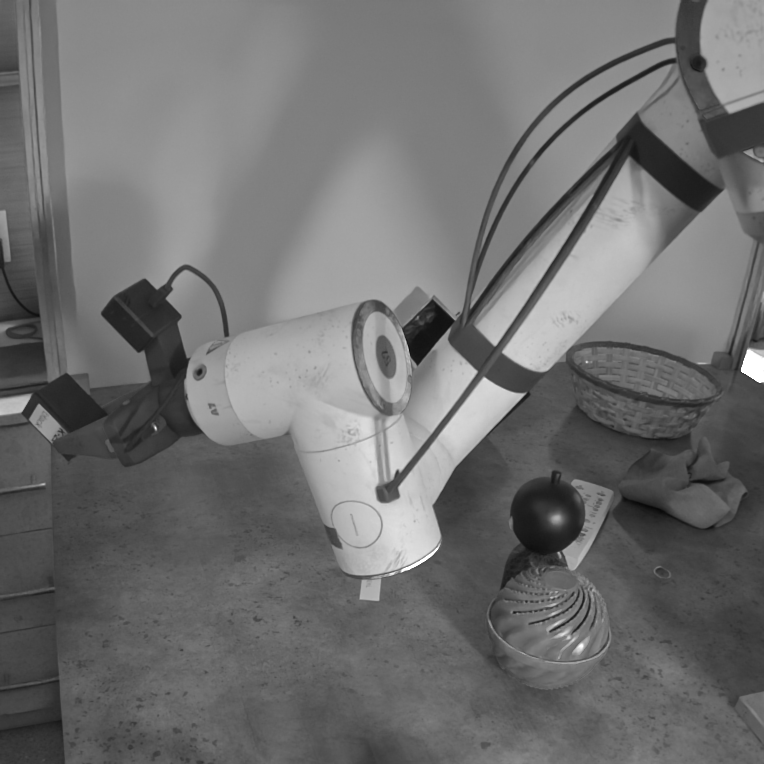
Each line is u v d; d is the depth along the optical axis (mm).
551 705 733
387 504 577
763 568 925
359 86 1032
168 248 1124
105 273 1124
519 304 549
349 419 544
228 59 969
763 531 993
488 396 602
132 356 1217
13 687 1682
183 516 949
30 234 1647
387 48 1003
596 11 1012
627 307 1363
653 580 891
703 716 728
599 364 1287
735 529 991
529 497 756
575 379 1189
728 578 904
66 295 1129
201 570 869
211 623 802
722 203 1264
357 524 586
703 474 1020
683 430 1160
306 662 764
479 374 449
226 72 980
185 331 1214
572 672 705
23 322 1729
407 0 962
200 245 1133
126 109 981
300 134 1061
